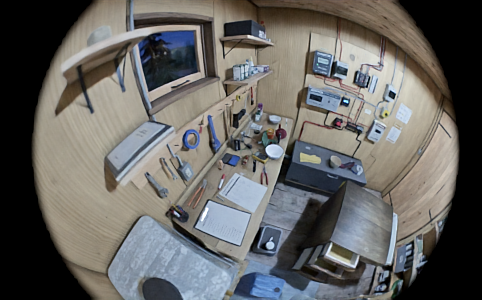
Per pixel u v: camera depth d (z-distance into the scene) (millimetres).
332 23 637
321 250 697
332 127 1386
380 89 776
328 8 468
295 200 1691
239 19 697
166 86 541
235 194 852
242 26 573
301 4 568
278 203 1676
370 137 1112
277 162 1063
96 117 217
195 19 411
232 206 787
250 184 911
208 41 601
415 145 708
